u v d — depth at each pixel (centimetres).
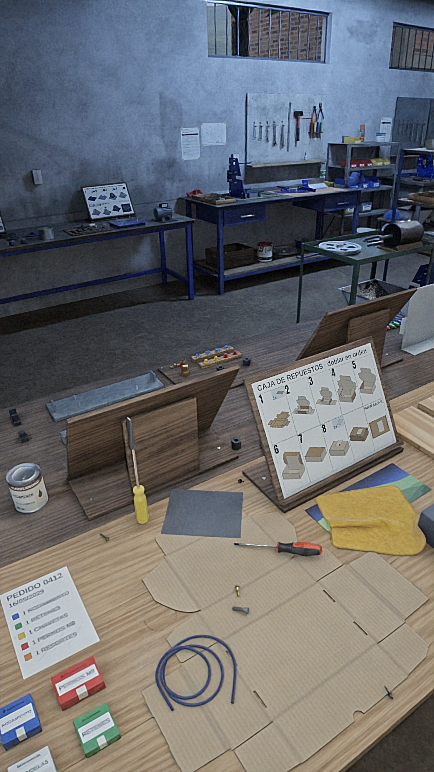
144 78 425.6
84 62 394.2
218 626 92.8
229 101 478.1
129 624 93.6
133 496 123.7
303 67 505.3
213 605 96.9
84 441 113.7
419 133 635.4
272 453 119.1
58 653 88.3
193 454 128.9
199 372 181.7
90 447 118.1
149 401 113.1
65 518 118.8
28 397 320.4
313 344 168.0
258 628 92.2
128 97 425.5
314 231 612.4
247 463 136.4
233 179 477.0
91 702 80.6
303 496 122.7
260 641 89.9
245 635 91.0
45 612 95.9
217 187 512.6
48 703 80.3
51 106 395.6
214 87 463.6
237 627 92.5
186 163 482.4
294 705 79.5
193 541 111.7
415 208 660.9
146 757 73.1
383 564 104.7
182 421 121.8
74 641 90.4
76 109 407.0
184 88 448.6
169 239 508.4
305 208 588.9
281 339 208.3
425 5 554.6
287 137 528.9
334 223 625.1
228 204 447.5
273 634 91.1
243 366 185.3
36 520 118.3
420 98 609.9
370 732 75.5
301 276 358.0
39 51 373.3
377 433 135.8
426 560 105.6
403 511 118.4
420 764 134.1
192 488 127.8
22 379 342.2
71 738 75.4
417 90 605.2
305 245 345.1
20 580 102.7
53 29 371.6
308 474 123.7
